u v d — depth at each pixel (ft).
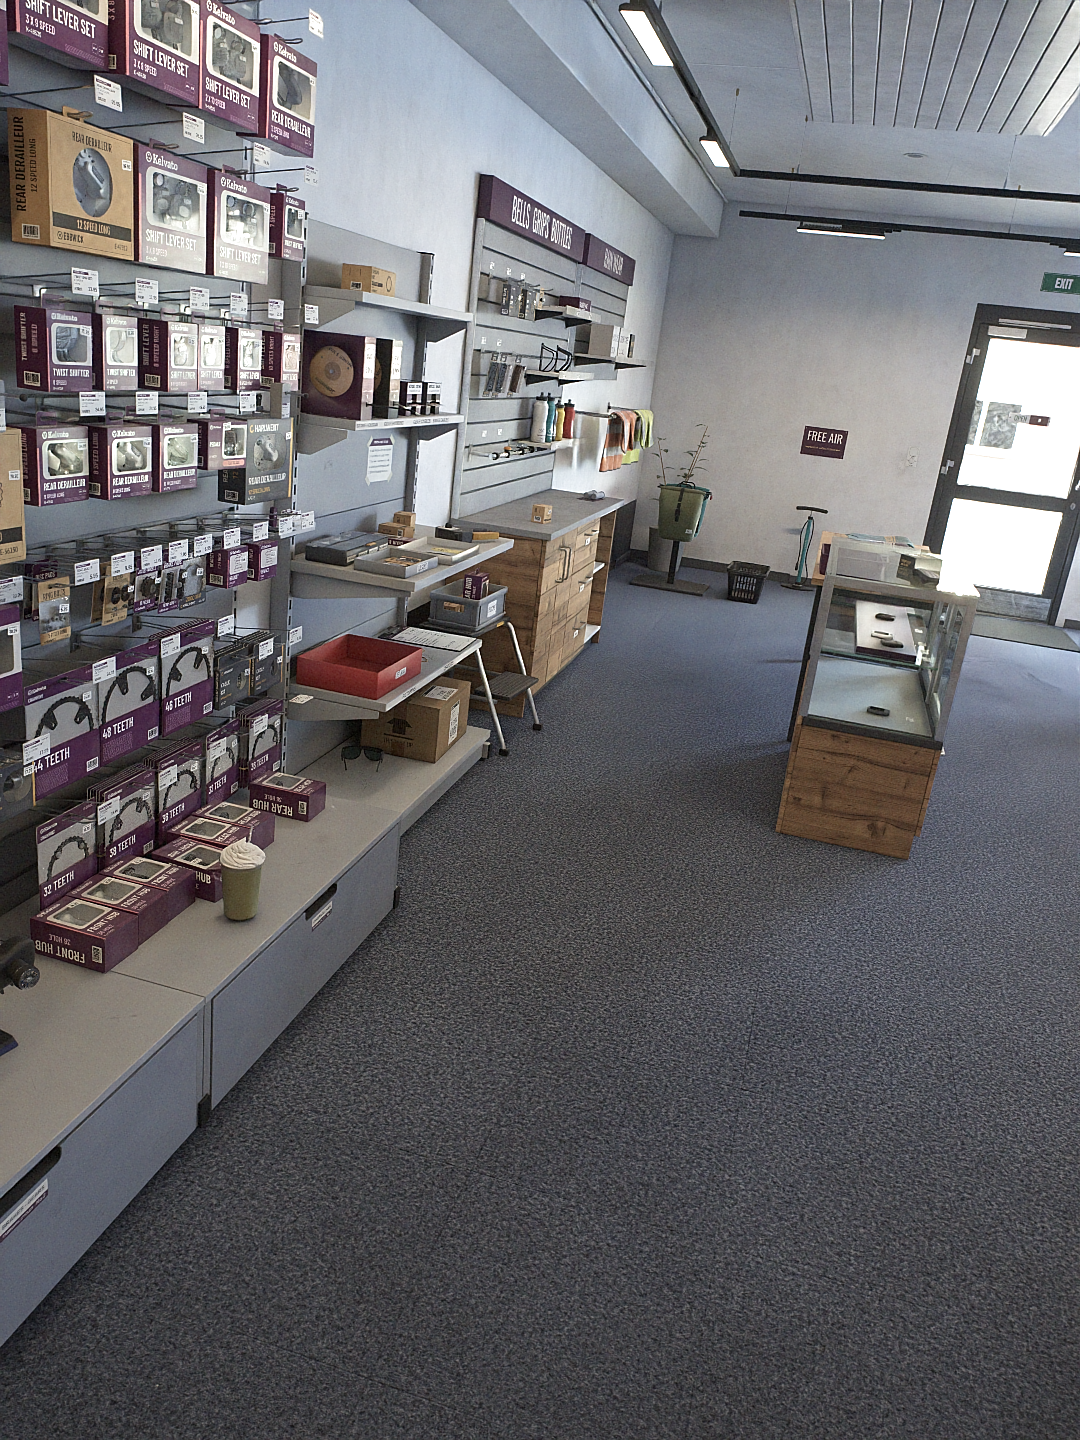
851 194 24.472
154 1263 6.189
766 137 19.763
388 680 11.216
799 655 21.855
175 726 8.351
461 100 13.094
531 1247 6.611
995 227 25.957
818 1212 7.166
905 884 12.145
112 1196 6.256
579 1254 6.601
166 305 8.002
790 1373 5.976
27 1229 5.513
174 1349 5.691
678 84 16.826
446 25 11.963
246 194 7.595
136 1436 5.230
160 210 6.782
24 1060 6.131
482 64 13.432
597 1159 7.404
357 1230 6.583
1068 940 11.297
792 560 29.433
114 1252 6.229
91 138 6.003
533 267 16.858
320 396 10.335
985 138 17.912
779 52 14.579
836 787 12.771
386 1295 6.161
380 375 10.823
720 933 10.598
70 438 6.453
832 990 9.829
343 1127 7.420
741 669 20.286
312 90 8.242
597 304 21.073
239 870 7.587
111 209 6.267
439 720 12.602
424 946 9.753
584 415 22.269
